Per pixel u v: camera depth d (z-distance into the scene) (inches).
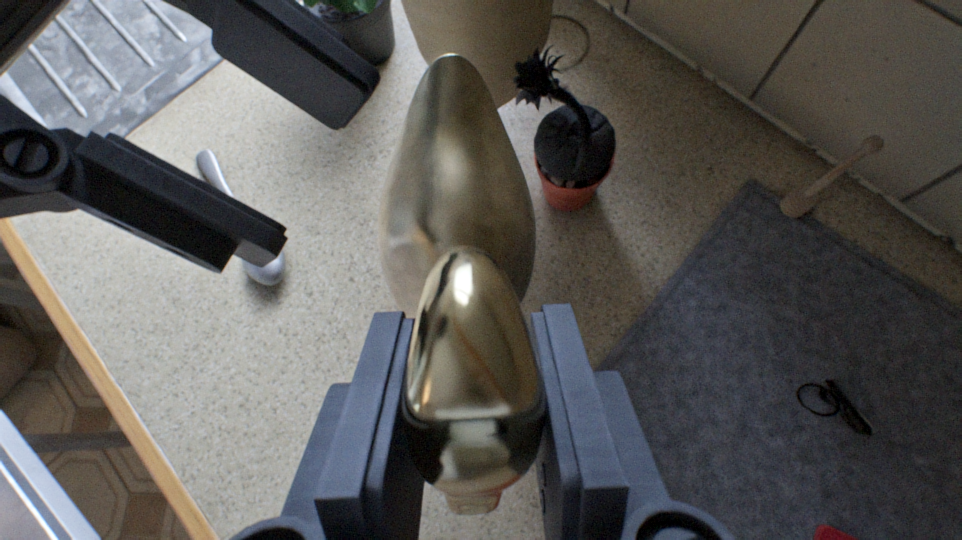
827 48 14.50
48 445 37.88
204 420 16.49
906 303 15.44
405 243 6.23
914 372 14.82
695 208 17.19
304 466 2.66
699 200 17.27
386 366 2.89
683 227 17.02
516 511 14.80
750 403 14.97
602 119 14.40
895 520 13.72
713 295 16.05
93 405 53.99
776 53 15.85
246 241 4.13
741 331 15.63
